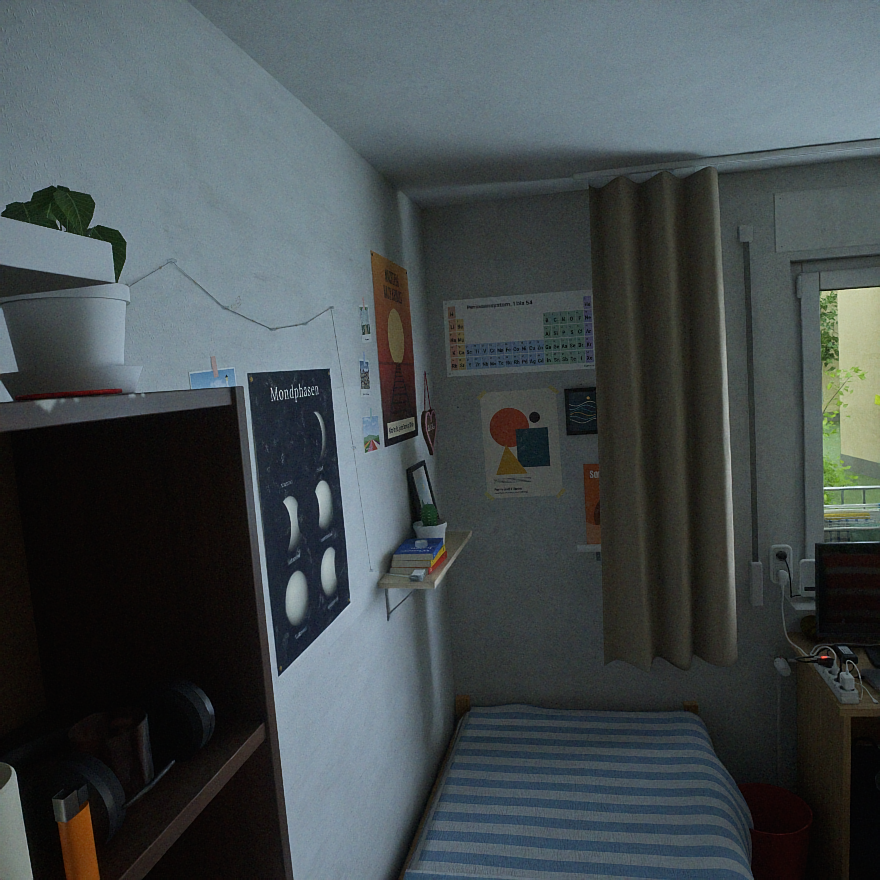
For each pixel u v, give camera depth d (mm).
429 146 1973
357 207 1958
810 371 2521
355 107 1647
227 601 691
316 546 1554
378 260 2127
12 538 721
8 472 721
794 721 2620
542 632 2792
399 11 1220
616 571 2501
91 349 593
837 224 2406
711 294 2262
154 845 515
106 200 921
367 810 1795
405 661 2210
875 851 2240
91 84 898
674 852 1846
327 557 1612
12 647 713
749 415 2513
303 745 1439
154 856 514
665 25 1333
